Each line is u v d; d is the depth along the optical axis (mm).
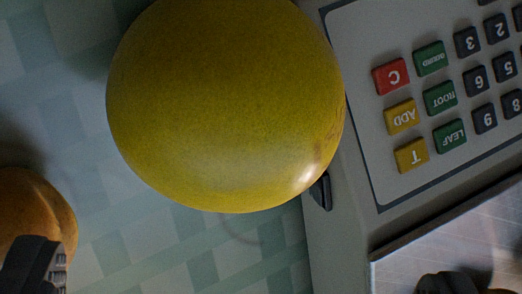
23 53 369
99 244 459
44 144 403
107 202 445
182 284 512
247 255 527
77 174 424
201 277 517
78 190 430
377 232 433
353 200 423
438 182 440
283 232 532
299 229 538
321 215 478
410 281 455
